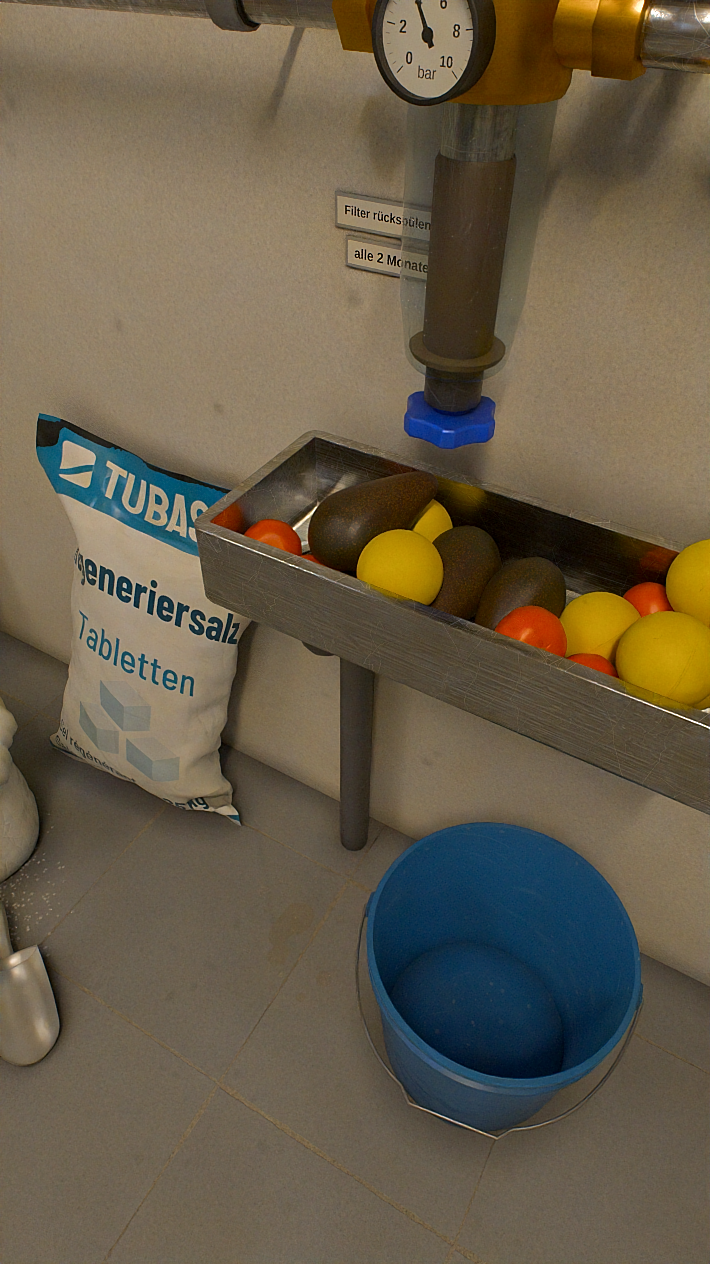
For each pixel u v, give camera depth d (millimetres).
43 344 910
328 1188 836
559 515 639
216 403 825
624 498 652
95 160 718
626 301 559
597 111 499
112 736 1061
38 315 884
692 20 368
